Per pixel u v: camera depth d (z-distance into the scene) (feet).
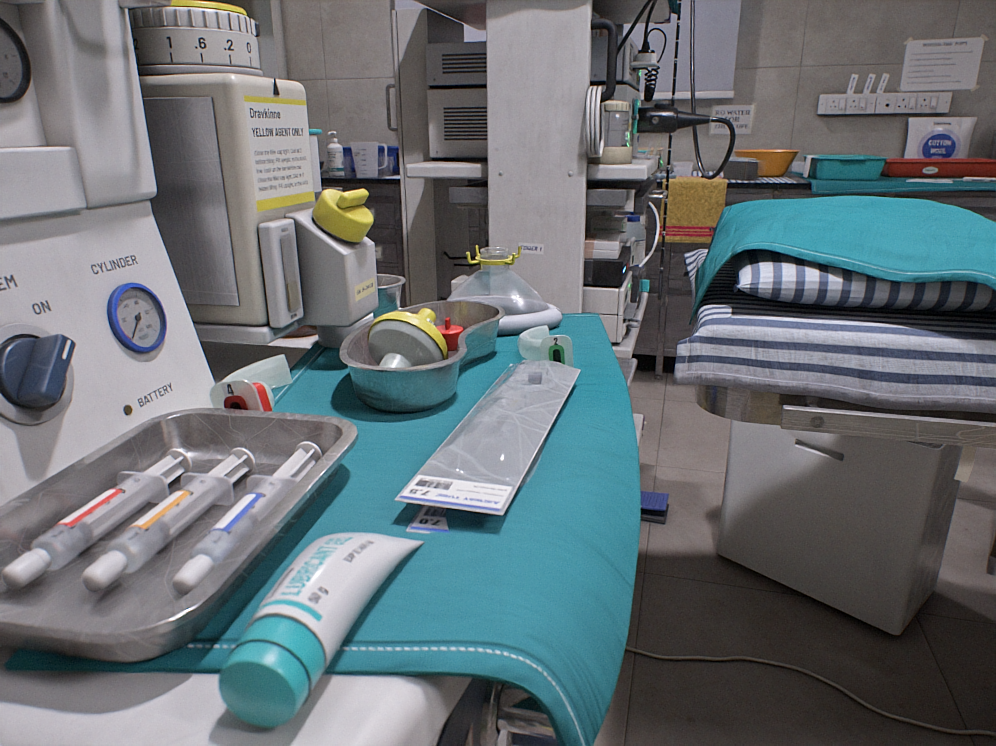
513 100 4.546
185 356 1.581
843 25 10.136
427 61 5.154
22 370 1.173
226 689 0.733
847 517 4.930
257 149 1.621
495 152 4.684
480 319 2.064
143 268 1.501
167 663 0.840
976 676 4.556
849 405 2.505
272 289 1.684
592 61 4.864
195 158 1.596
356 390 1.594
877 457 4.680
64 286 1.306
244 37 1.643
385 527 1.121
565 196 4.657
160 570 1.001
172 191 1.636
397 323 1.651
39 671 0.842
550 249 4.798
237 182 1.597
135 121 1.457
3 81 1.231
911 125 10.208
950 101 10.015
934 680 4.526
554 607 0.965
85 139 1.335
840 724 4.198
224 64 1.611
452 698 0.898
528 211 4.753
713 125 10.996
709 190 8.916
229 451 1.351
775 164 9.437
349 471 1.307
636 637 4.928
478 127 5.210
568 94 4.448
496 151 4.680
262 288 1.689
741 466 5.468
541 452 1.365
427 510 1.163
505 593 0.951
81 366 1.314
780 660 4.706
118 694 0.806
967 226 2.537
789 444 5.127
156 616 0.786
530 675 0.850
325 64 12.290
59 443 1.245
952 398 2.388
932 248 2.433
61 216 1.317
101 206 1.409
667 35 10.589
